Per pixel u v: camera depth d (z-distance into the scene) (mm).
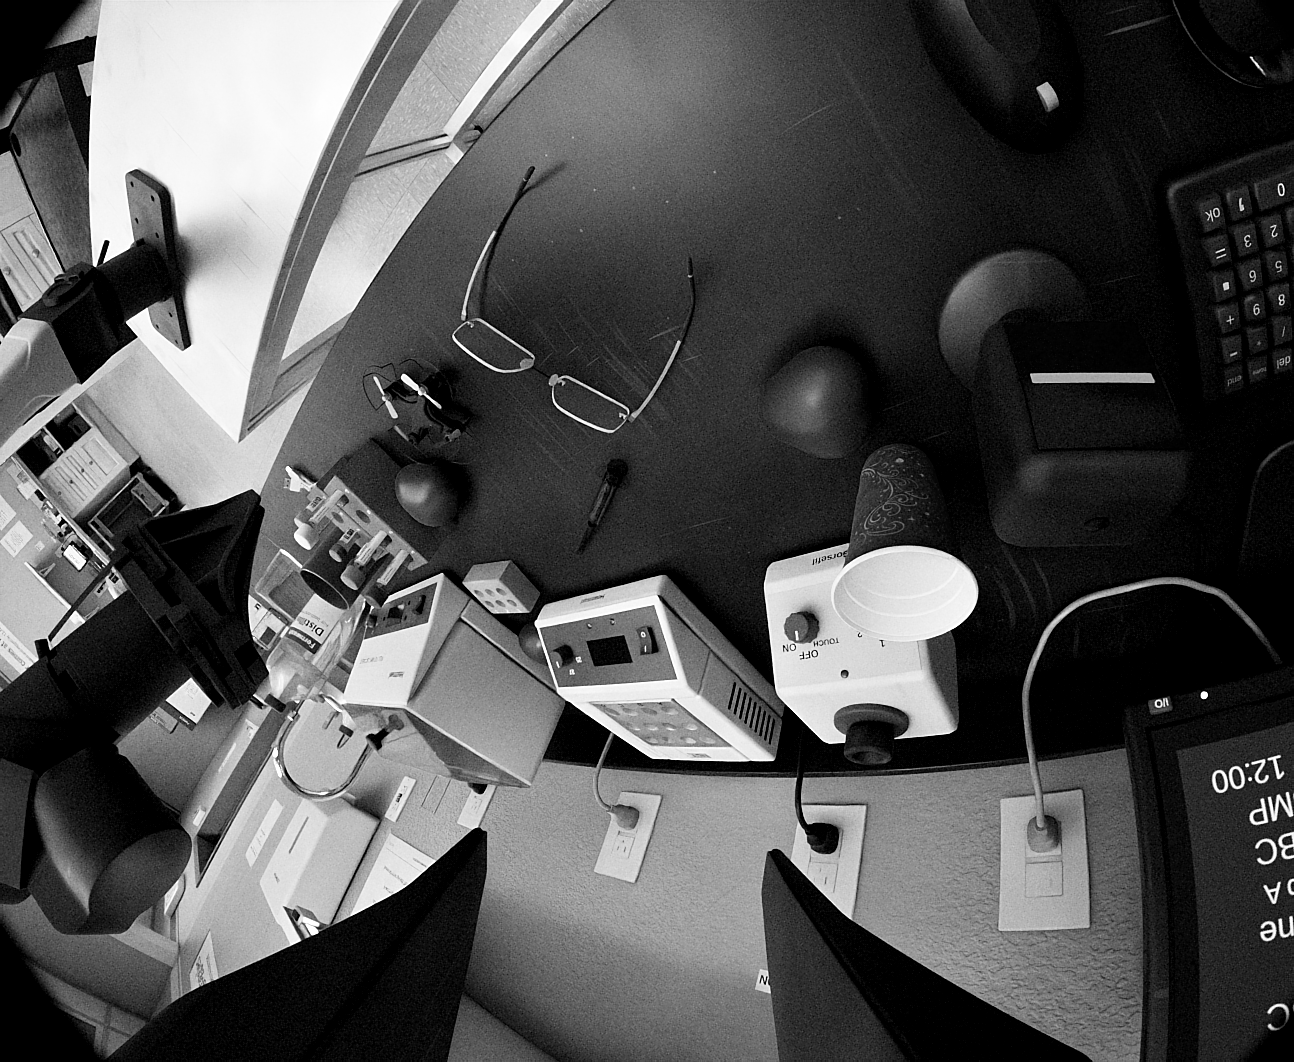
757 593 462
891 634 281
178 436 2591
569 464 410
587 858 630
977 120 167
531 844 706
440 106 944
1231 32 84
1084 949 252
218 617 179
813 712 380
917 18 140
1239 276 148
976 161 185
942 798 429
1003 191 190
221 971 902
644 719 532
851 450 280
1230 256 144
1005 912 313
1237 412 205
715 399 329
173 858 129
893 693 330
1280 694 170
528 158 241
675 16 174
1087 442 132
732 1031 362
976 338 231
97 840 97
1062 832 329
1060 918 280
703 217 246
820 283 255
